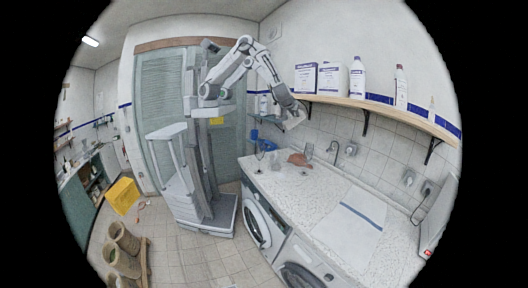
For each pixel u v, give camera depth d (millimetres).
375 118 475
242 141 1885
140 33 507
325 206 474
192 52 1066
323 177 704
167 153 1368
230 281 569
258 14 1016
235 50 424
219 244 949
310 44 736
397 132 349
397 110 243
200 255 775
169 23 684
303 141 1080
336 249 255
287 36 918
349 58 507
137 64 722
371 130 514
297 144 1156
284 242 552
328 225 367
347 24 372
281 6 778
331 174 731
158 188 1392
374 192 470
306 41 757
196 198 944
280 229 524
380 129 456
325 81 601
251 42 388
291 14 736
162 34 724
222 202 1294
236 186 1918
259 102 1683
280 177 716
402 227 173
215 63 1288
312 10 528
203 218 1036
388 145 415
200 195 902
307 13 588
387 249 139
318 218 415
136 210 981
